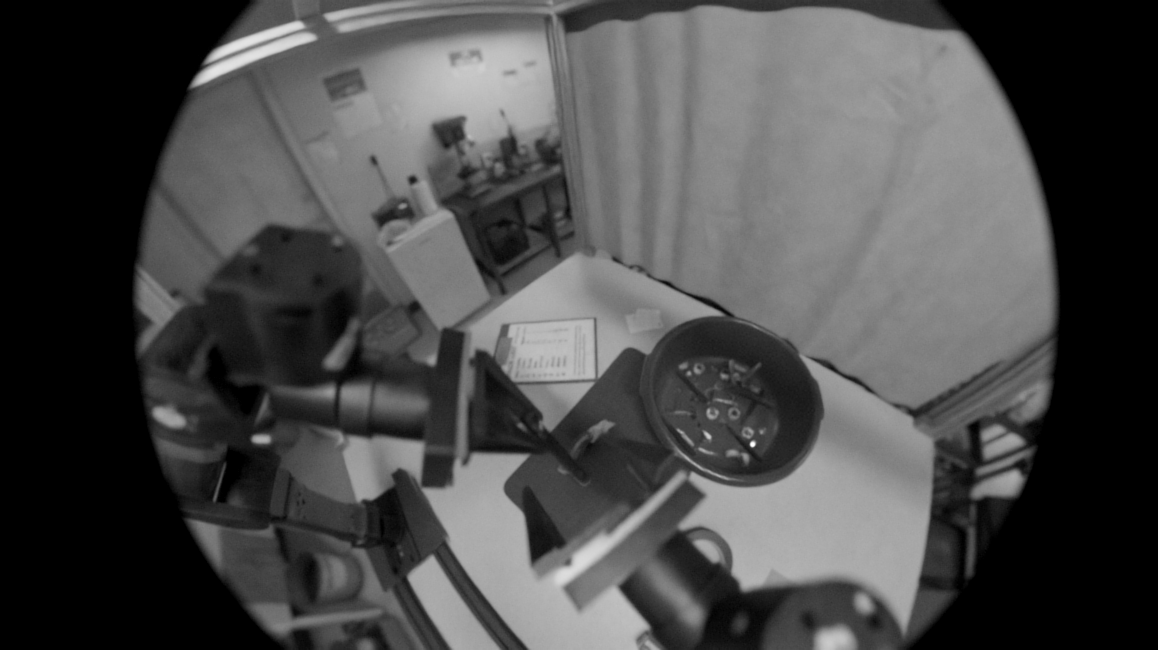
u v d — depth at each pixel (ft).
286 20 1.975
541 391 2.222
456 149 5.581
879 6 0.588
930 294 1.178
